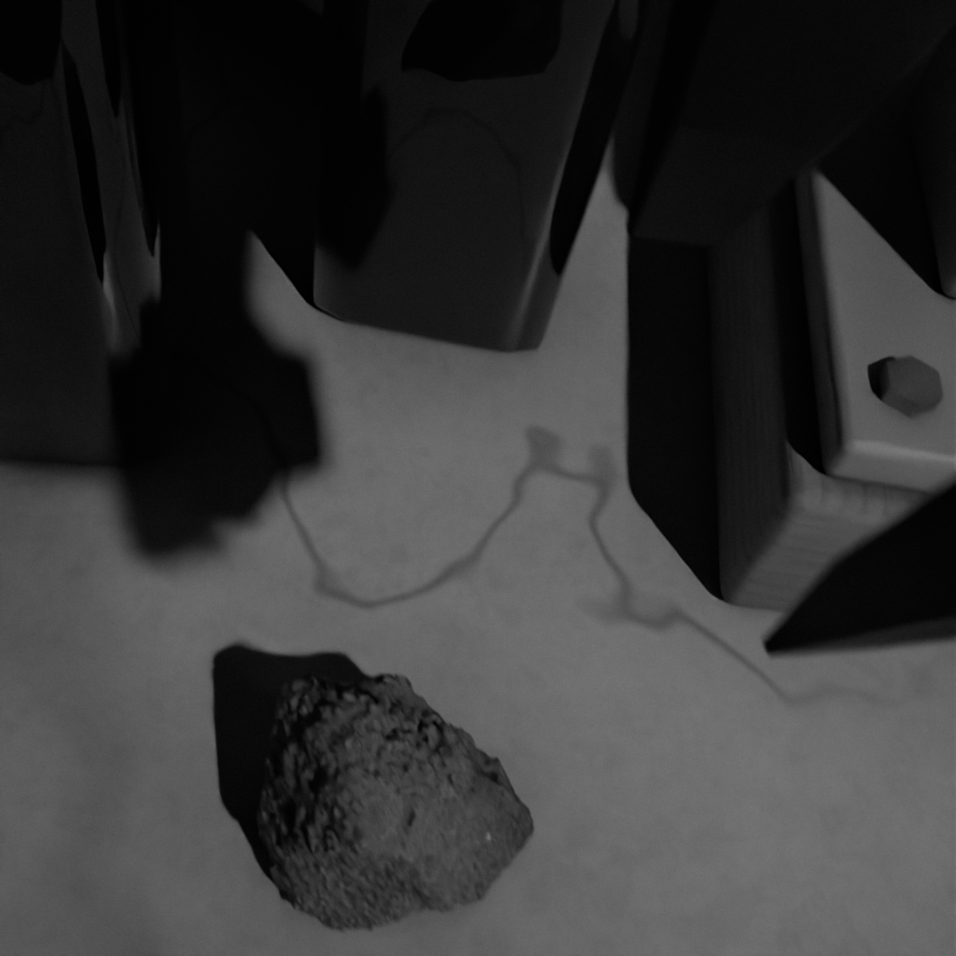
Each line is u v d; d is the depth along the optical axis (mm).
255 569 248
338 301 279
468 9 210
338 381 277
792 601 254
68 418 237
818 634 95
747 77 112
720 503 267
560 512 267
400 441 271
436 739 199
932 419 224
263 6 319
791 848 234
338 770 187
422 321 280
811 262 248
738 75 111
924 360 232
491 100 225
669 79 114
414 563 254
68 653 231
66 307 209
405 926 214
